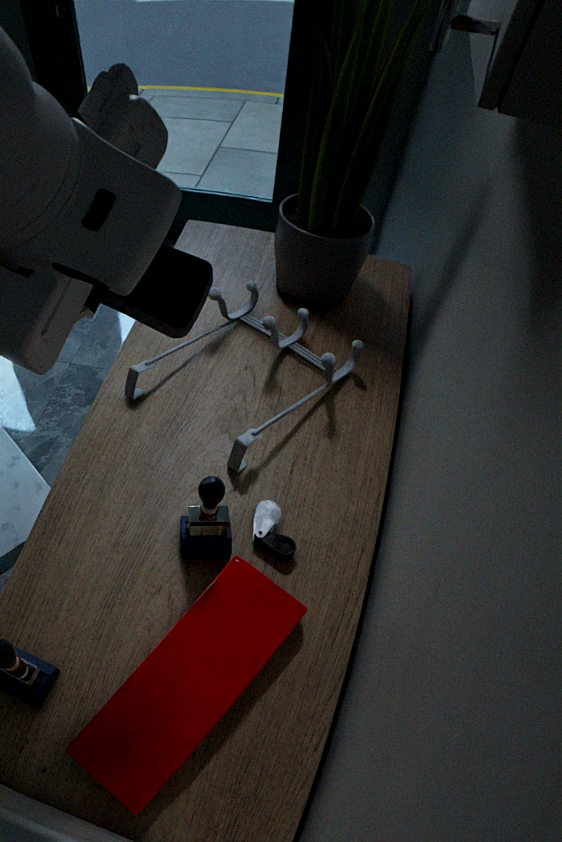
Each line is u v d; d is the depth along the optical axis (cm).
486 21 17.5
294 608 54.5
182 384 67.9
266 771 54.0
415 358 60.8
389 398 61.5
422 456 49.7
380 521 63.1
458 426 39.6
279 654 56.7
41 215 19.6
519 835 18.4
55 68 124.7
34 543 65.9
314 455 61.6
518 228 29.3
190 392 67.3
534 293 26.2
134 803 53.1
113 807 56.3
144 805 52.8
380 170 120.1
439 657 33.7
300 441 62.4
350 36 35.1
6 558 84.0
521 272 28.5
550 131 23.6
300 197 55.8
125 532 63.8
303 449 62.0
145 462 65.8
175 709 54.5
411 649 40.0
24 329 28.9
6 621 64.0
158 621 60.3
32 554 65.5
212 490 49.7
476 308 38.2
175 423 66.4
